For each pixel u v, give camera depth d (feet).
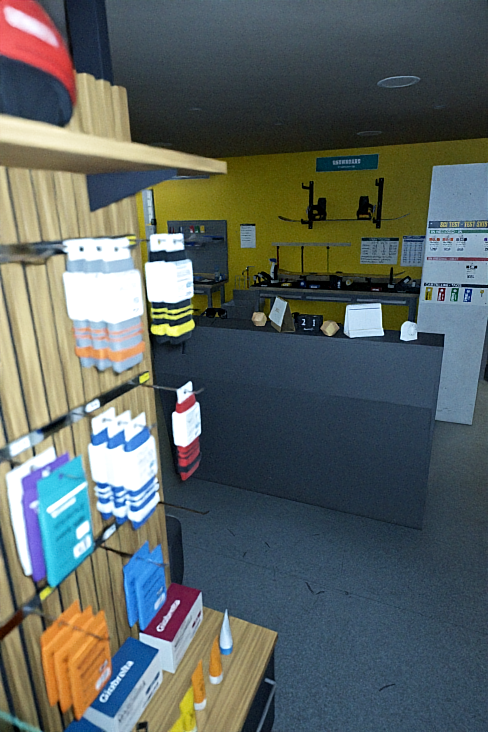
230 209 19.373
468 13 5.393
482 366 15.479
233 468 9.594
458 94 9.223
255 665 4.398
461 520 8.682
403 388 7.301
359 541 8.180
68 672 3.013
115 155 2.338
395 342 7.157
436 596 7.008
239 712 3.997
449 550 7.933
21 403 3.011
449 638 6.332
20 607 3.164
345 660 6.048
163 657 4.326
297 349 7.817
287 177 18.061
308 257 18.677
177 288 3.426
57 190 3.162
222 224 19.663
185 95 8.767
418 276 17.259
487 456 10.879
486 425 12.414
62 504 2.617
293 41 6.107
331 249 18.220
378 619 6.634
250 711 4.190
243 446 9.188
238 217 19.340
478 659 6.039
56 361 3.248
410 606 6.840
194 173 3.395
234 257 19.953
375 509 8.615
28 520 2.572
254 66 7.110
